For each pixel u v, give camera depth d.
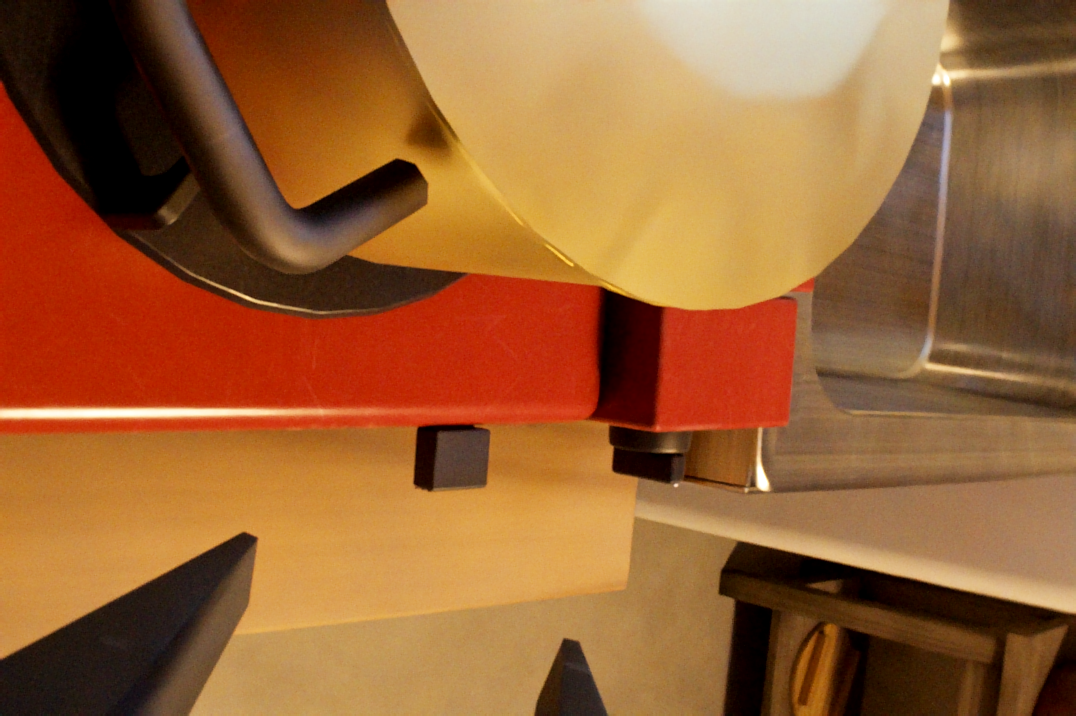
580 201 0.227
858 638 2.099
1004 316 1.060
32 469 0.364
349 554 0.450
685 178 0.243
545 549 0.523
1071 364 1.016
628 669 1.822
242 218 0.192
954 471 0.693
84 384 0.306
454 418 0.398
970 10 0.936
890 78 0.295
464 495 0.488
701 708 1.959
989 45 1.024
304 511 0.435
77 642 0.095
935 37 0.320
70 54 0.294
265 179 0.193
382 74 0.214
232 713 1.343
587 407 0.440
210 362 0.331
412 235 0.266
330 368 0.359
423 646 1.535
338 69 0.222
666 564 1.868
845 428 0.608
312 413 0.357
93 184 0.301
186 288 0.324
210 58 0.186
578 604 1.733
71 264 0.301
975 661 1.660
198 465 0.404
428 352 0.385
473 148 0.211
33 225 0.294
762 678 2.077
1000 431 0.737
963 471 0.701
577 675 0.109
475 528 0.494
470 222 0.243
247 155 0.190
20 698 0.089
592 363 0.438
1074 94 1.028
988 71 1.065
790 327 0.486
